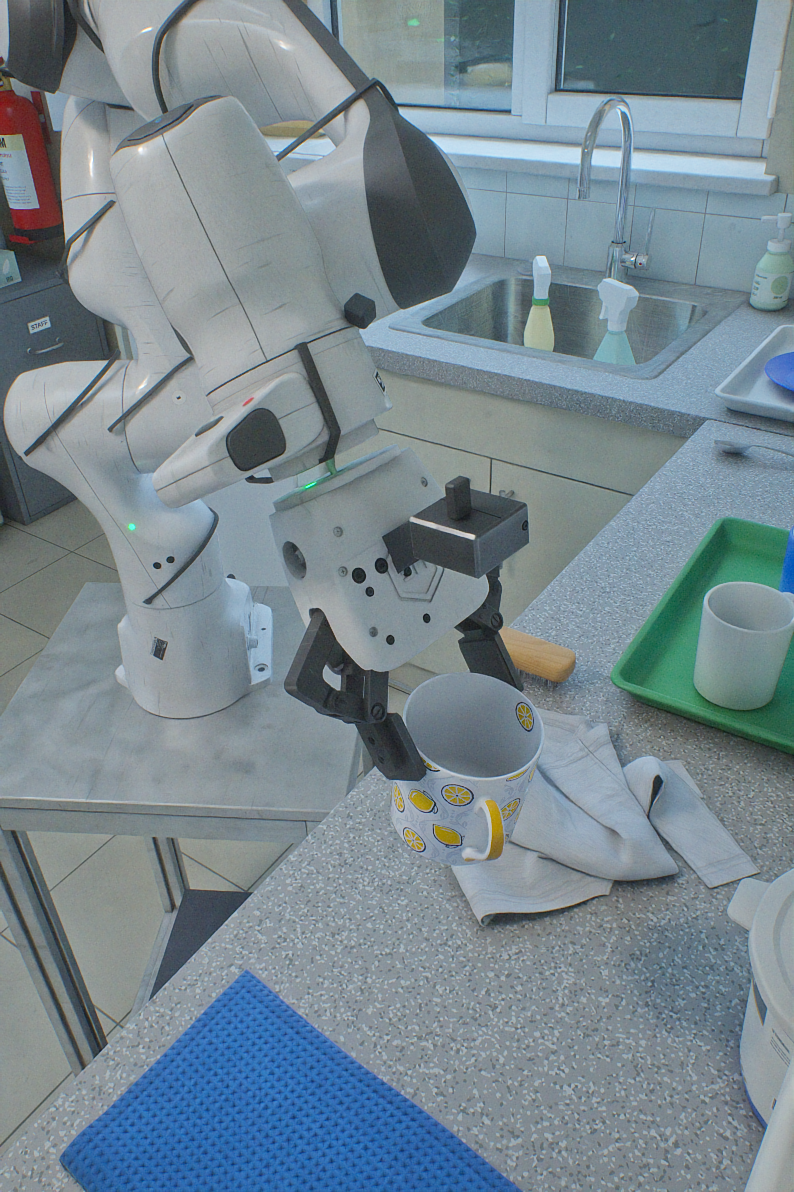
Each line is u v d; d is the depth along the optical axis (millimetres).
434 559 453
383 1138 577
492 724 577
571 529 1717
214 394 475
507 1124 586
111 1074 621
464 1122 588
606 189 1956
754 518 1173
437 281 542
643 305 1907
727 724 833
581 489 1662
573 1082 606
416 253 523
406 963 681
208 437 441
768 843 758
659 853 733
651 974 667
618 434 1566
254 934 705
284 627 1191
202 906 1519
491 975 670
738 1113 586
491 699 566
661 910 710
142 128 448
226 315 454
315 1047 625
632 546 1130
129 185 449
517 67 2081
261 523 2207
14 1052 1591
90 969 1716
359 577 478
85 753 1016
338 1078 607
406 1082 610
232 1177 562
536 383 1561
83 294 866
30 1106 1515
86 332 3022
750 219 1826
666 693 906
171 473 452
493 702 567
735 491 1231
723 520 1115
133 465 901
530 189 2049
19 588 2758
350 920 712
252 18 599
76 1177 566
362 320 470
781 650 843
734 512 1187
